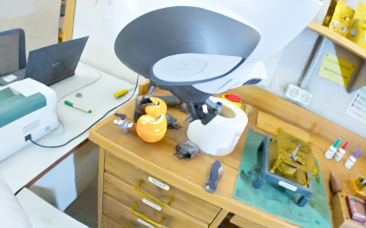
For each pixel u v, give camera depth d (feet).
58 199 2.595
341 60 2.521
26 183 1.736
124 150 1.785
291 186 1.617
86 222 3.858
